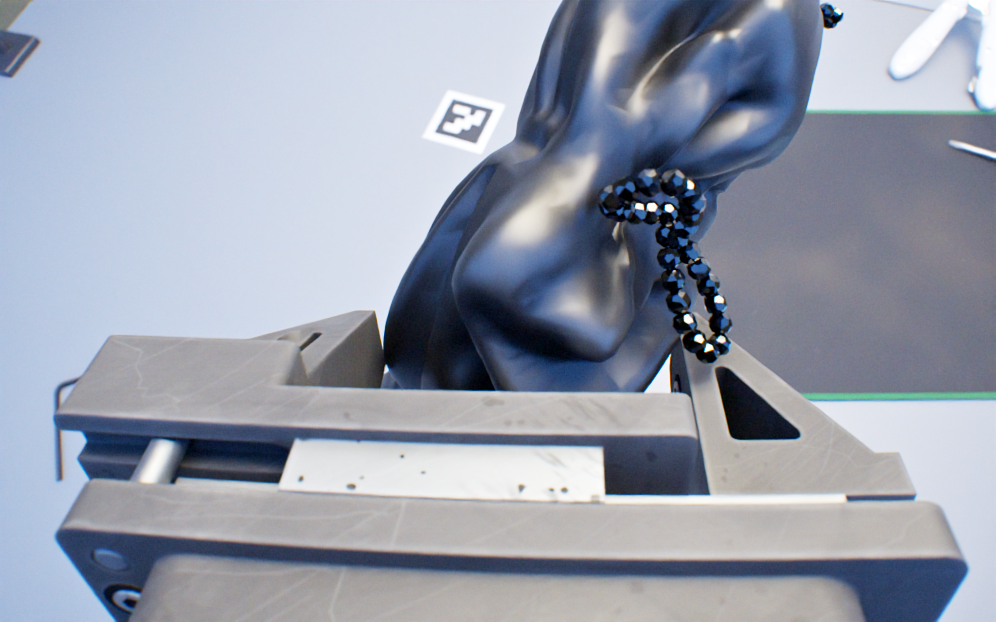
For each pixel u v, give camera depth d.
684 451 0.092
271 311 0.644
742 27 0.123
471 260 0.114
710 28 0.129
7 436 0.600
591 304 0.118
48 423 0.604
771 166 0.674
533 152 0.132
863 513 0.079
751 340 0.589
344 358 0.131
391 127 0.740
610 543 0.078
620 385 0.130
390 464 0.092
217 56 0.817
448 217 0.135
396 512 0.083
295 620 0.076
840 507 0.080
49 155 0.764
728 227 0.645
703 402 0.126
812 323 0.591
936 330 0.578
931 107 0.698
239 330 0.637
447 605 0.077
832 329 0.587
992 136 0.670
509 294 0.113
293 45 0.814
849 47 0.747
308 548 0.080
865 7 0.775
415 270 0.139
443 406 0.096
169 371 0.103
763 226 0.642
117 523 0.082
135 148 0.757
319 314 0.639
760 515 0.080
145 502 0.085
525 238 0.113
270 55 0.809
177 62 0.818
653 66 0.129
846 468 0.112
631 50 0.124
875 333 0.582
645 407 0.094
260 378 0.102
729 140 0.128
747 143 0.128
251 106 0.772
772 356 0.580
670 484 0.096
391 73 0.778
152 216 0.709
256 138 0.749
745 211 0.651
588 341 0.116
